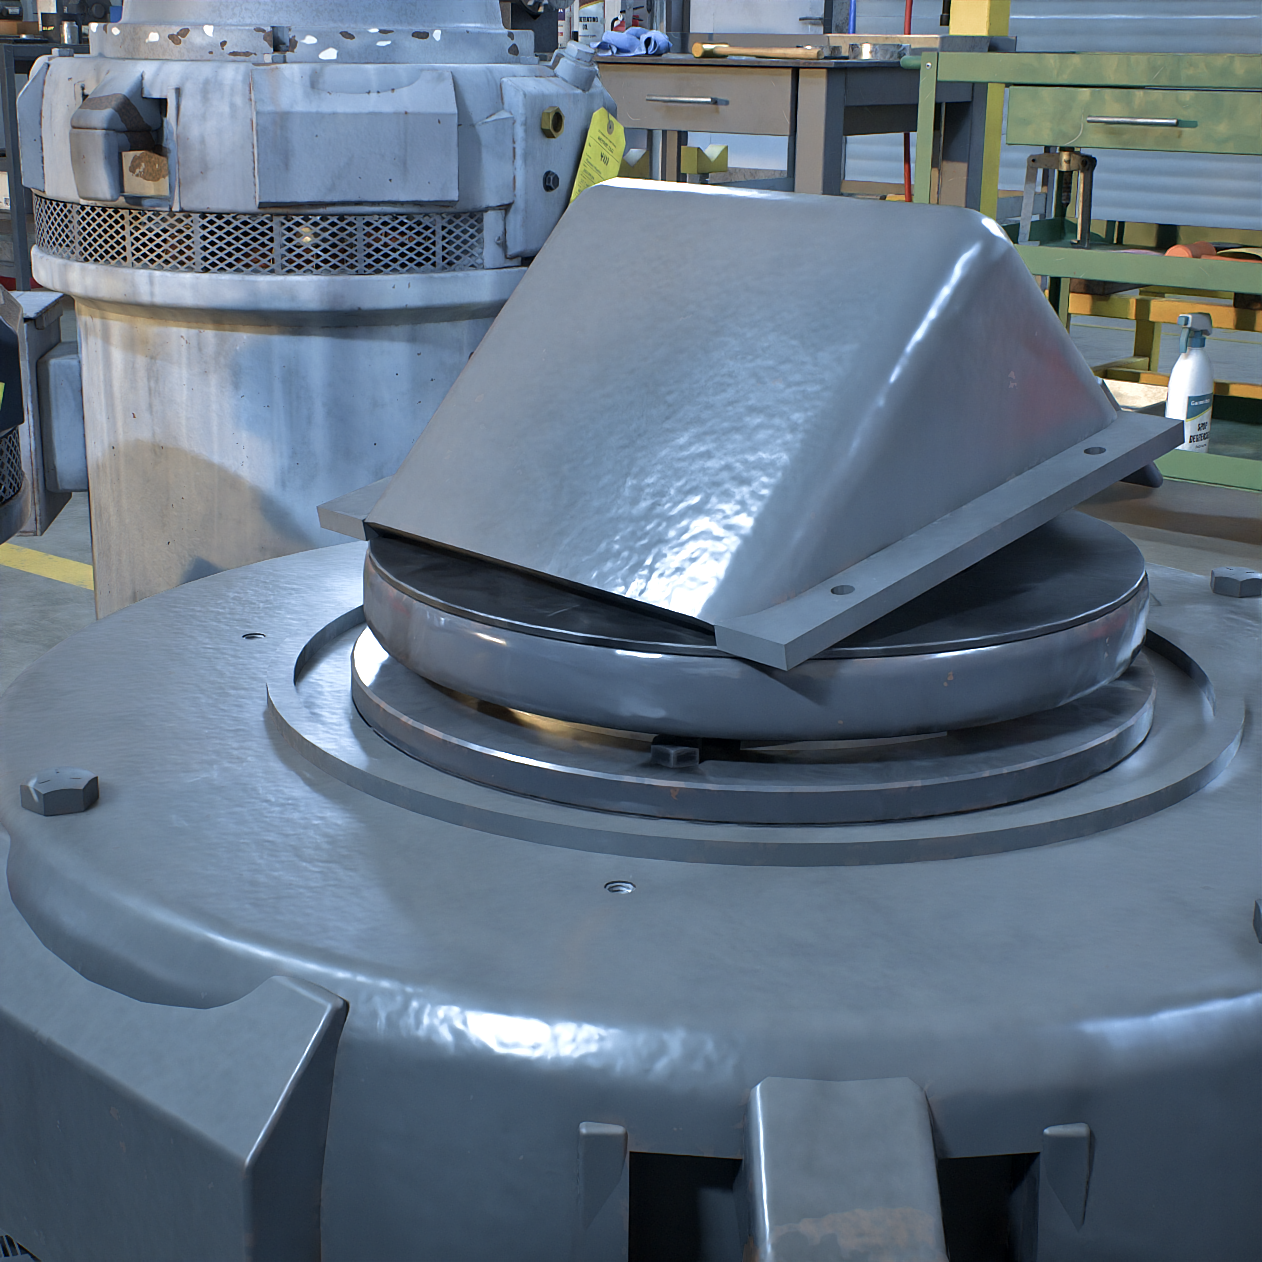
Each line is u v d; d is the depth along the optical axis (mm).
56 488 2311
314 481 2127
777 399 607
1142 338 5101
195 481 2146
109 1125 519
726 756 604
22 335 1715
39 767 623
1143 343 5102
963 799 593
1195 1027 484
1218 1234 489
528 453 658
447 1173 481
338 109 1983
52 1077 535
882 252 616
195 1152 491
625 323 666
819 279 625
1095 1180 477
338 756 615
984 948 508
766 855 555
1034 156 4128
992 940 512
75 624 3266
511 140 2076
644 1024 472
